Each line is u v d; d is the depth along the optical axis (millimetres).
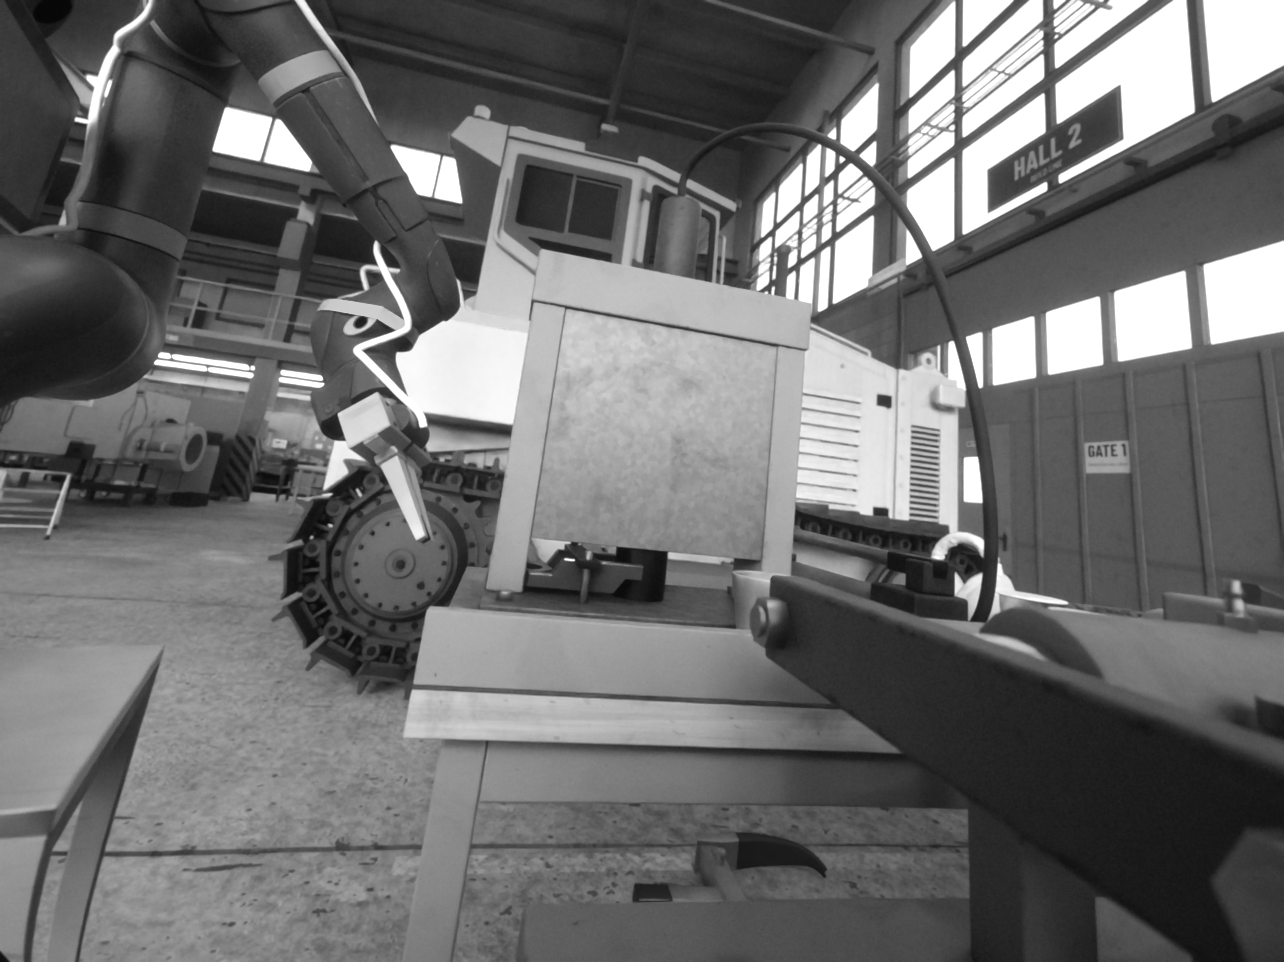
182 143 708
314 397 712
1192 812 173
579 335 908
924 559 779
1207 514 3930
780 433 950
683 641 553
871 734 578
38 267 474
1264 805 158
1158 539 4195
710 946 414
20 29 507
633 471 887
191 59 720
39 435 6574
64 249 506
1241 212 4043
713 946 414
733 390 949
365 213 726
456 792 513
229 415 12076
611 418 895
